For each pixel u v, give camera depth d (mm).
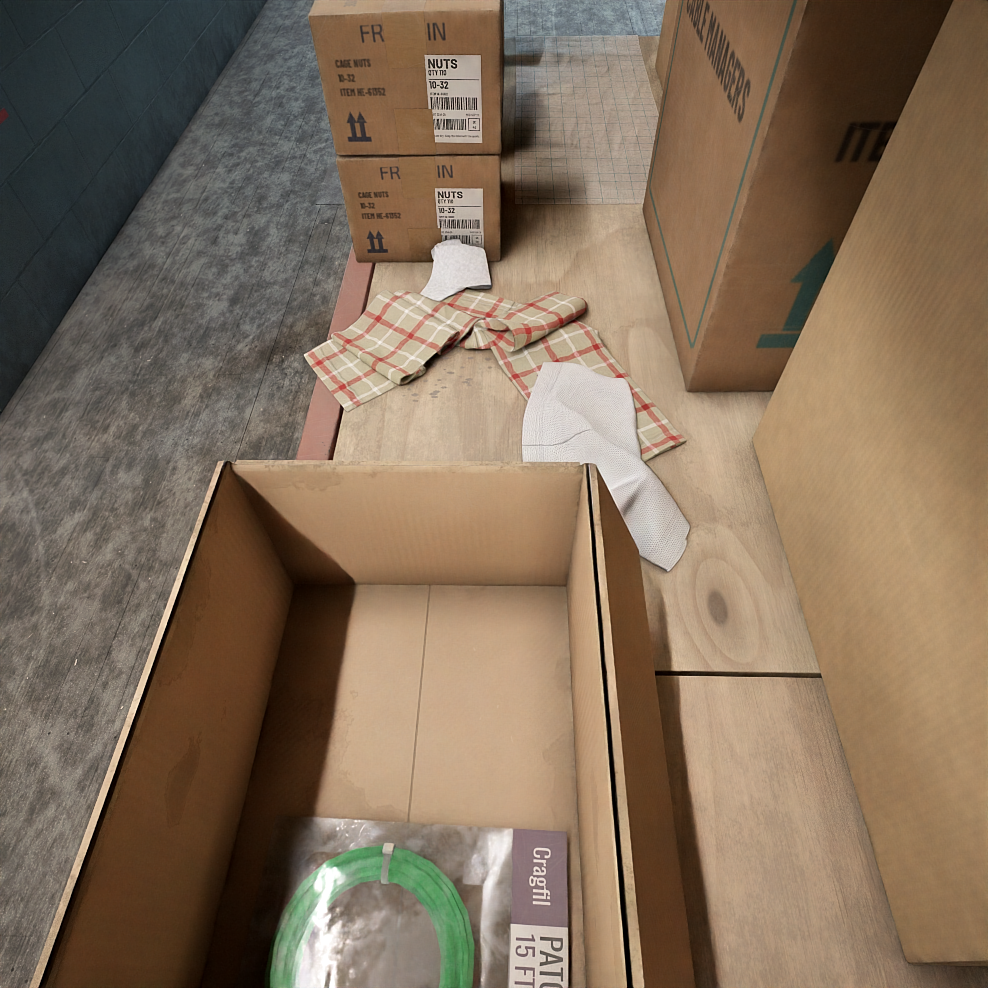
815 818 526
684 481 731
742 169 615
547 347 854
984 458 389
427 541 582
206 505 474
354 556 605
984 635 389
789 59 517
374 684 588
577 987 457
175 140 2936
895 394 479
